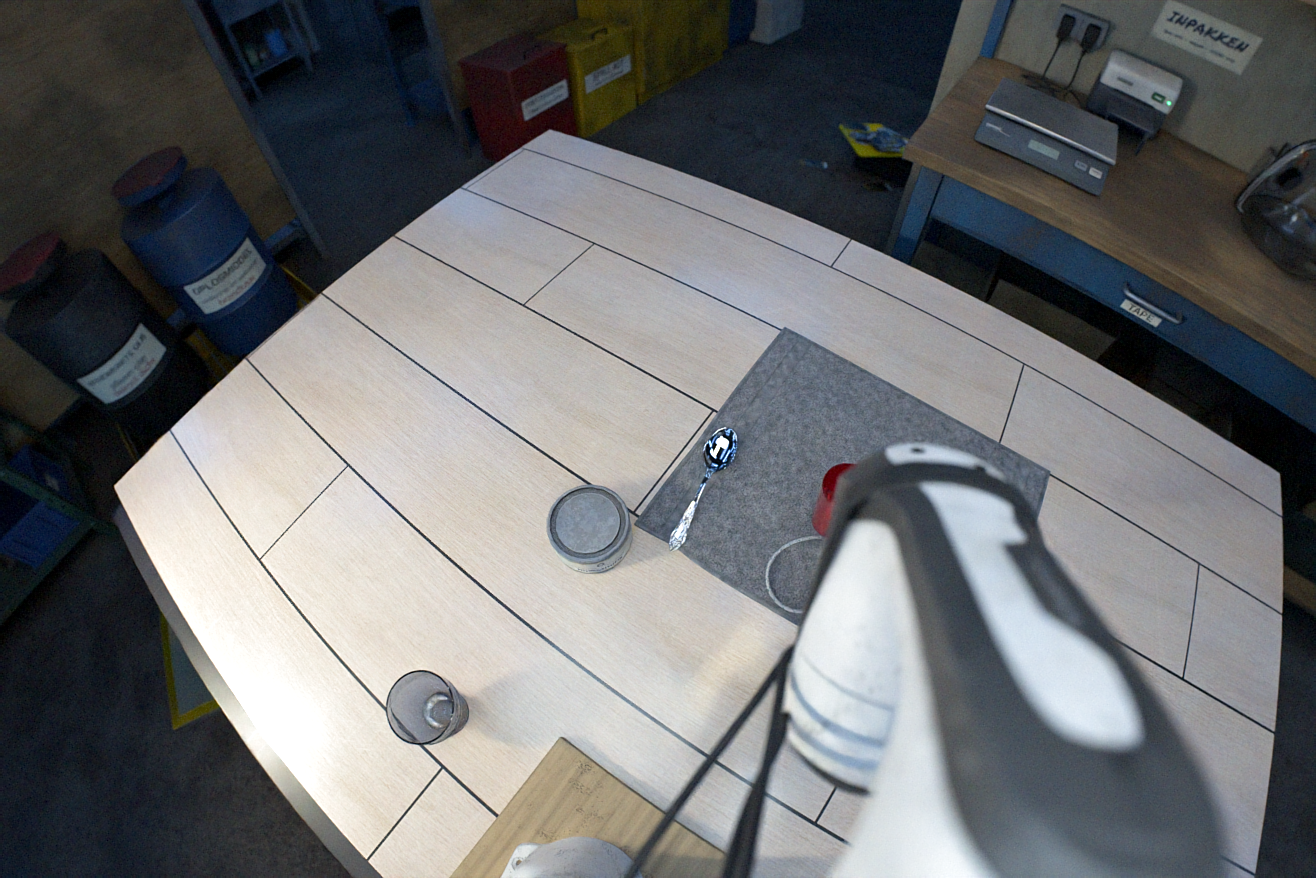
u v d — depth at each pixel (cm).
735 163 249.6
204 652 63.1
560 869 42.5
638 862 20.9
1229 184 100.5
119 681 119.8
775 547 72.2
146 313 136.9
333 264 217.7
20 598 119.4
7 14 85.9
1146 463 77.7
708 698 62.1
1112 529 71.6
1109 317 128.3
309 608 67.4
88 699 115.7
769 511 75.1
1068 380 87.5
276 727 58.1
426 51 249.0
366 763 56.7
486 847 51.1
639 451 81.1
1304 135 90.4
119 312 125.0
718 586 69.9
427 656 64.6
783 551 71.9
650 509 75.6
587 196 116.4
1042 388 86.6
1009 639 11.3
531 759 58.0
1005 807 7.3
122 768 106.5
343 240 227.0
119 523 73.8
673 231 108.8
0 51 88.6
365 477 78.9
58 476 139.4
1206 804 6.7
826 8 399.1
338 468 79.8
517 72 206.8
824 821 53.6
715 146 258.7
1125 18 102.7
